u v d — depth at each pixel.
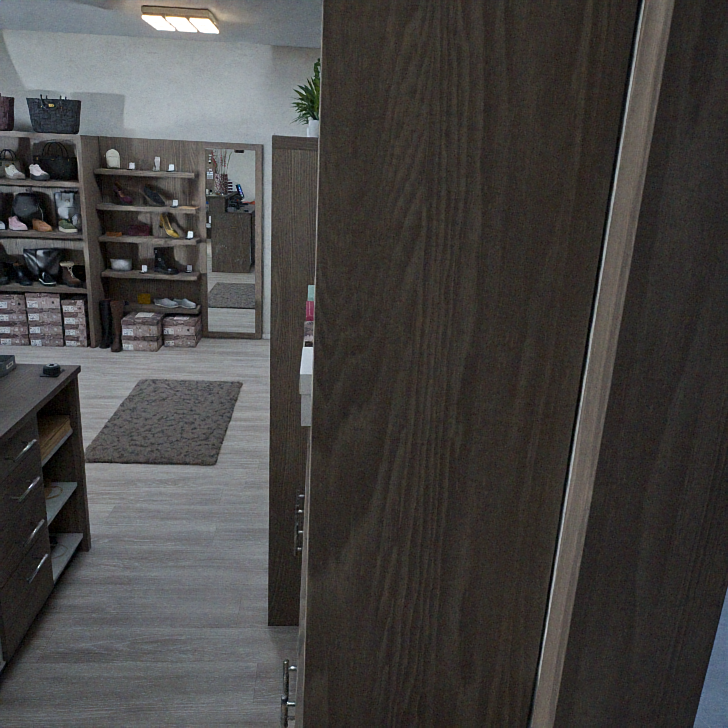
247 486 3.796
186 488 3.740
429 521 0.800
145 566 3.036
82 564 3.027
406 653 0.856
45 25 5.502
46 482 2.884
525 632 0.856
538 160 0.682
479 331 0.733
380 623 0.840
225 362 5.948
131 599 2.812
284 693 1.402
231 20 4.877
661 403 0.674
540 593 0.840
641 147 0.612
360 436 0.762
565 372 0.753
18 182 5.701
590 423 0.707
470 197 0.689
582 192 0.694
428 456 0.775
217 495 3.682
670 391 0.671
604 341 0.679
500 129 0.671
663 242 0.625
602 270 0.717
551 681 0.798
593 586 0.736
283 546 2.590
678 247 0.627
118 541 3.215
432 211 0.691
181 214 6.317
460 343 0.736
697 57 0.578
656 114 0.590
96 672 2.418
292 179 2.185
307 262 2.268
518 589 0.836
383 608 0.833
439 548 0.812
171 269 6.280
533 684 0.883
